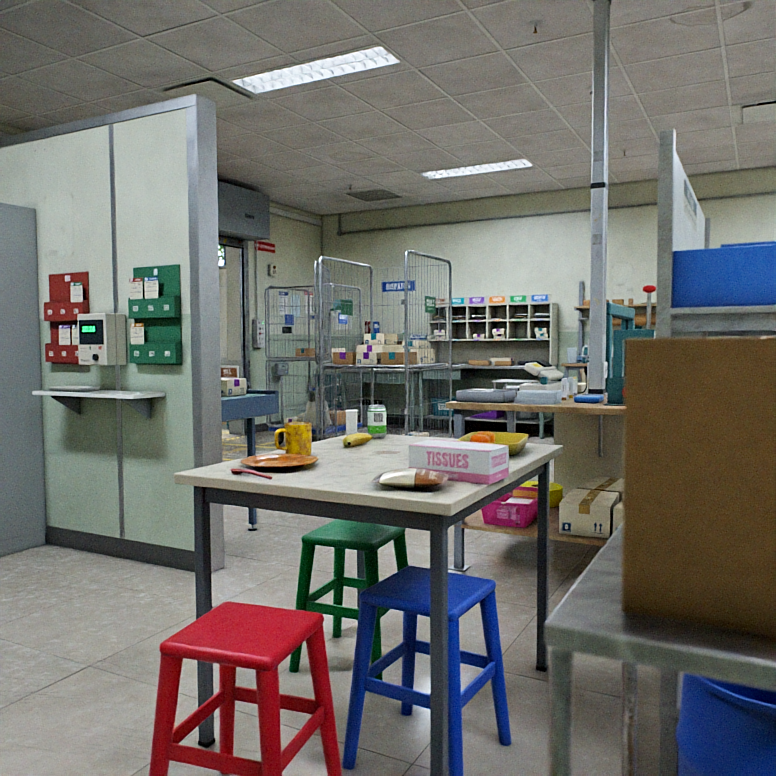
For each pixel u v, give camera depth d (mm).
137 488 3505
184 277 3285
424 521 1552
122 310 3487
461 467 1699
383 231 9476
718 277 1489
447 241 9052
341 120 5747
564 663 685
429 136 6202
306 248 9617
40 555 3636
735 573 663
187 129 3222
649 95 5207
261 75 4878
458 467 1703
